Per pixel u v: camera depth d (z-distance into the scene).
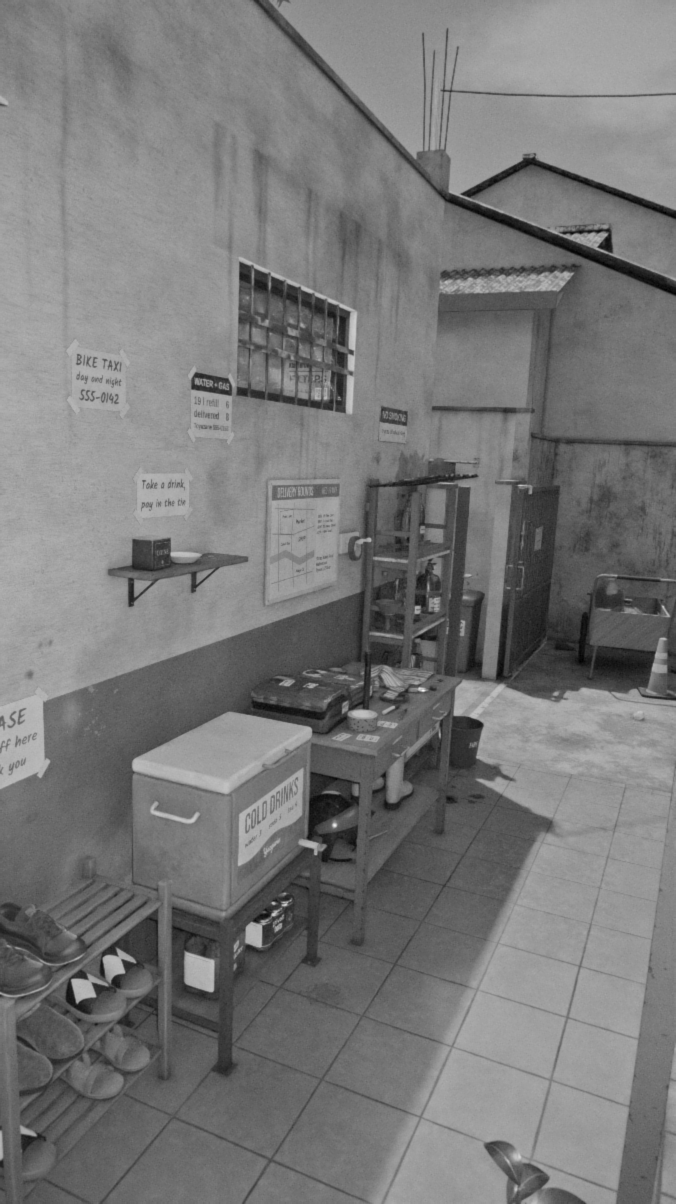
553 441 7.801
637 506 7.682
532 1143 2.093
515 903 3.248
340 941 2.940
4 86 1.737
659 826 4.011
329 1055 2.374
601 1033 2.517
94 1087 2.070
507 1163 1.273
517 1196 1.248
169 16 2.197
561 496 7.958
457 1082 2.291
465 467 6.936
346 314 3.529
